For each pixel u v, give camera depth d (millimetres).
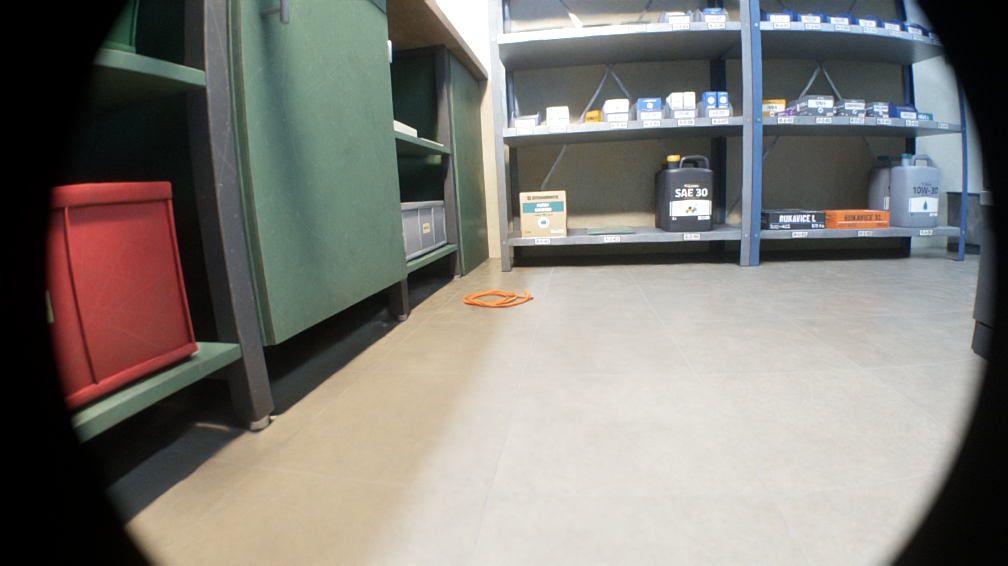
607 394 646
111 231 376
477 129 1941
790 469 434
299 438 550
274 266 578
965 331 750
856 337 798
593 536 370
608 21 1868
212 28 473
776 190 1907
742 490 412
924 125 1402
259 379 566
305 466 487
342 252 760
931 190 1457
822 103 1465
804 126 1525
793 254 1817
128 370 387
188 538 353
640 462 476
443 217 1521
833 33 1415
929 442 430
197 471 466
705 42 1596
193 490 429
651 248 2034
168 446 515
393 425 582
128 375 385
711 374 692
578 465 478
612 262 1831
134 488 415
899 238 1860
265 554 347
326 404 648
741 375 680
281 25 579
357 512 410
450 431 563
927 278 1231
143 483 428
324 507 416
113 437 520
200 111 482
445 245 1565
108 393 367
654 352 803
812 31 1416
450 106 1532
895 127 1455
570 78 1938
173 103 530
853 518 346
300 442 540
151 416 595
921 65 1688
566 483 448
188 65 473
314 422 593
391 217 970
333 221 732
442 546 365
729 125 1517
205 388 705
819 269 1472
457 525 392
